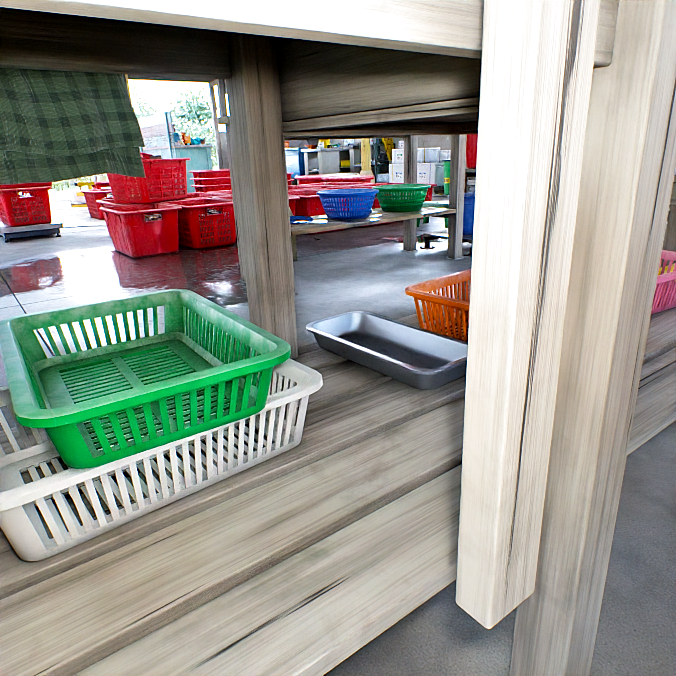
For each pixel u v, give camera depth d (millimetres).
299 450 628
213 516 519
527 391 282
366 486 557
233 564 457
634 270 385
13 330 624
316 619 399
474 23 268
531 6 214
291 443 619
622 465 467
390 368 800
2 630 401
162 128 7624
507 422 278
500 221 250
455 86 535
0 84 650
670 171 381
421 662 685
